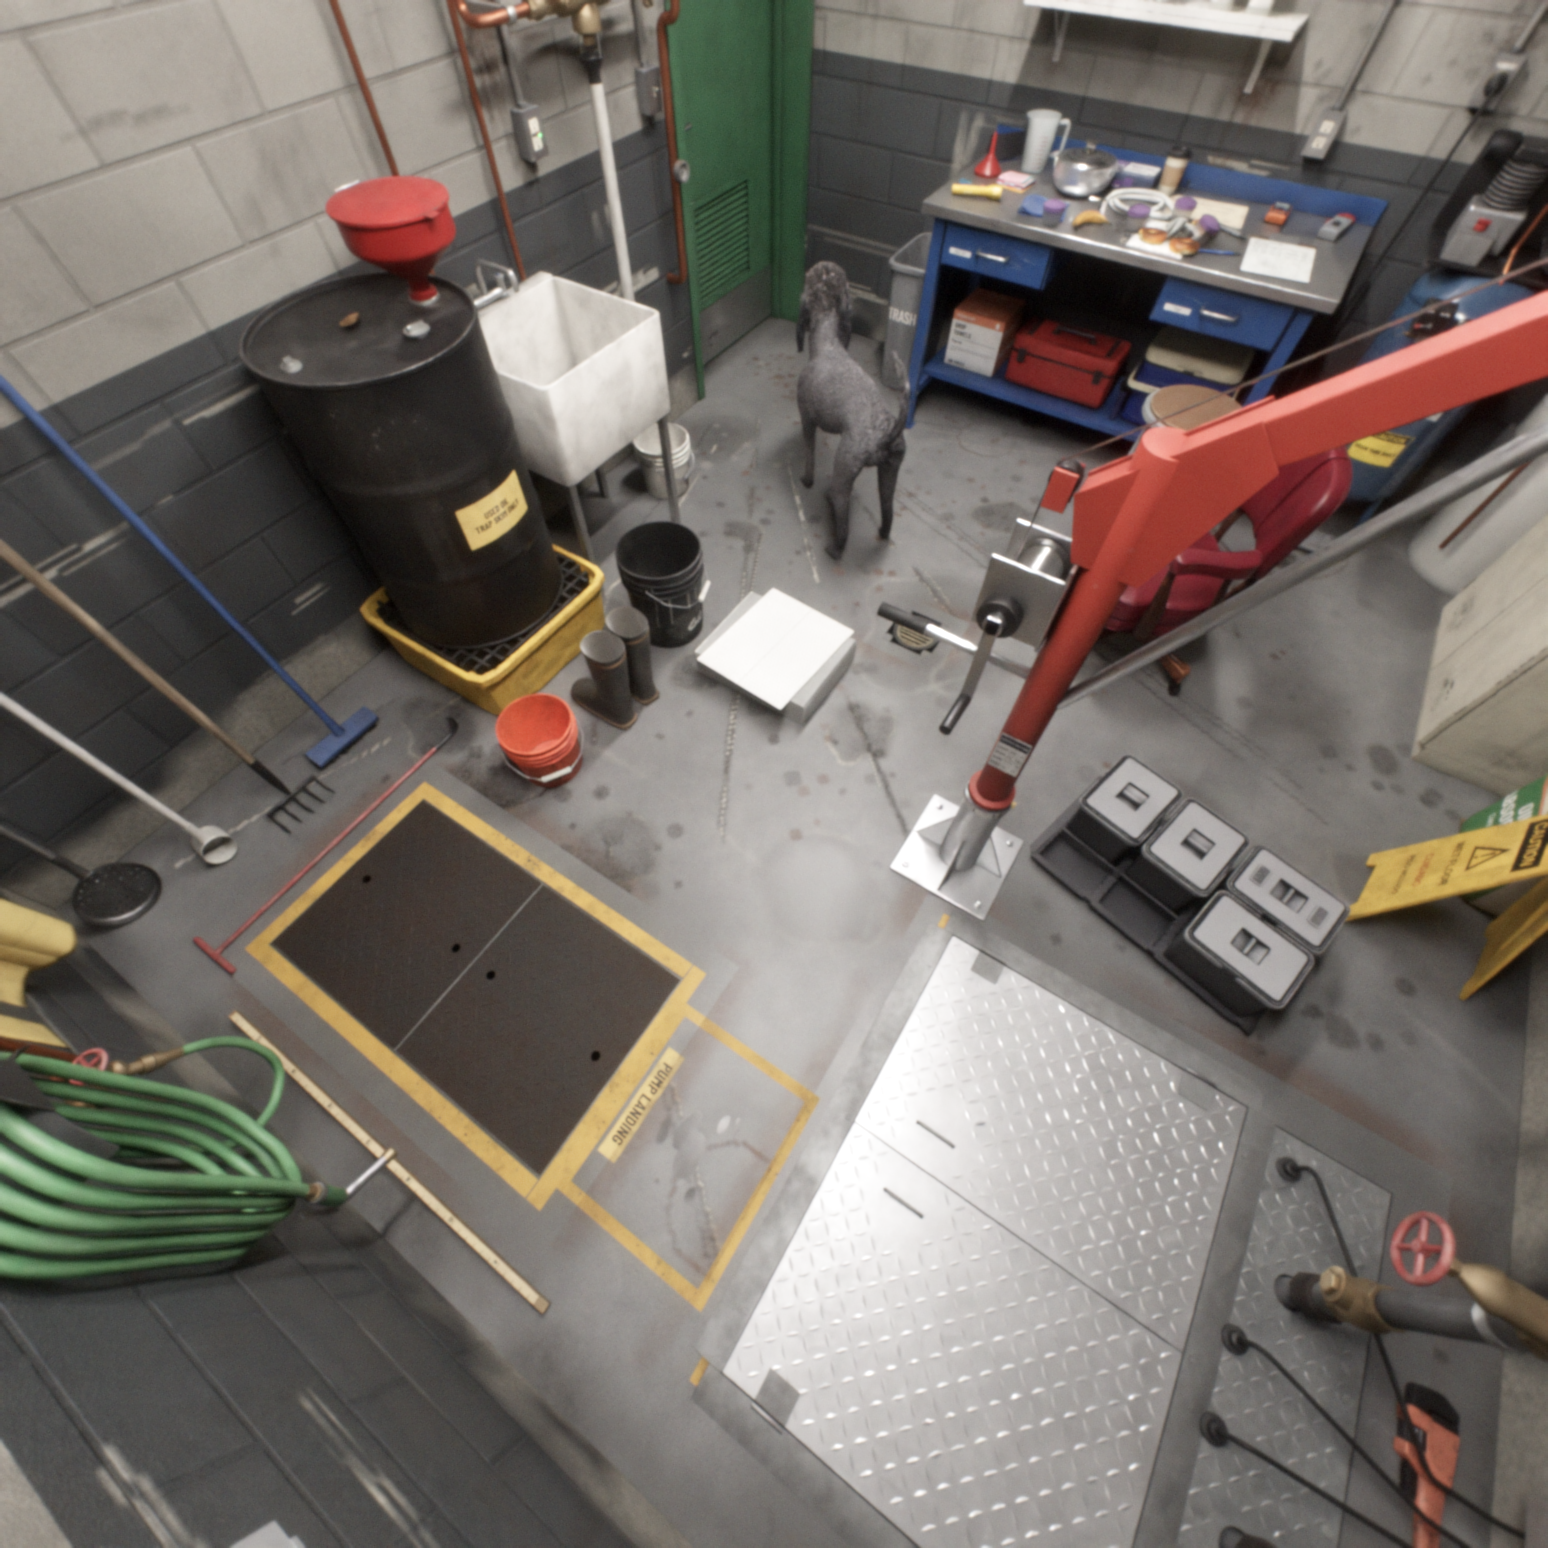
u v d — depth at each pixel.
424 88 1.922
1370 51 2.277
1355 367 2.643
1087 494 1.103
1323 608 2.757
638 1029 1.914
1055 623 1.331
